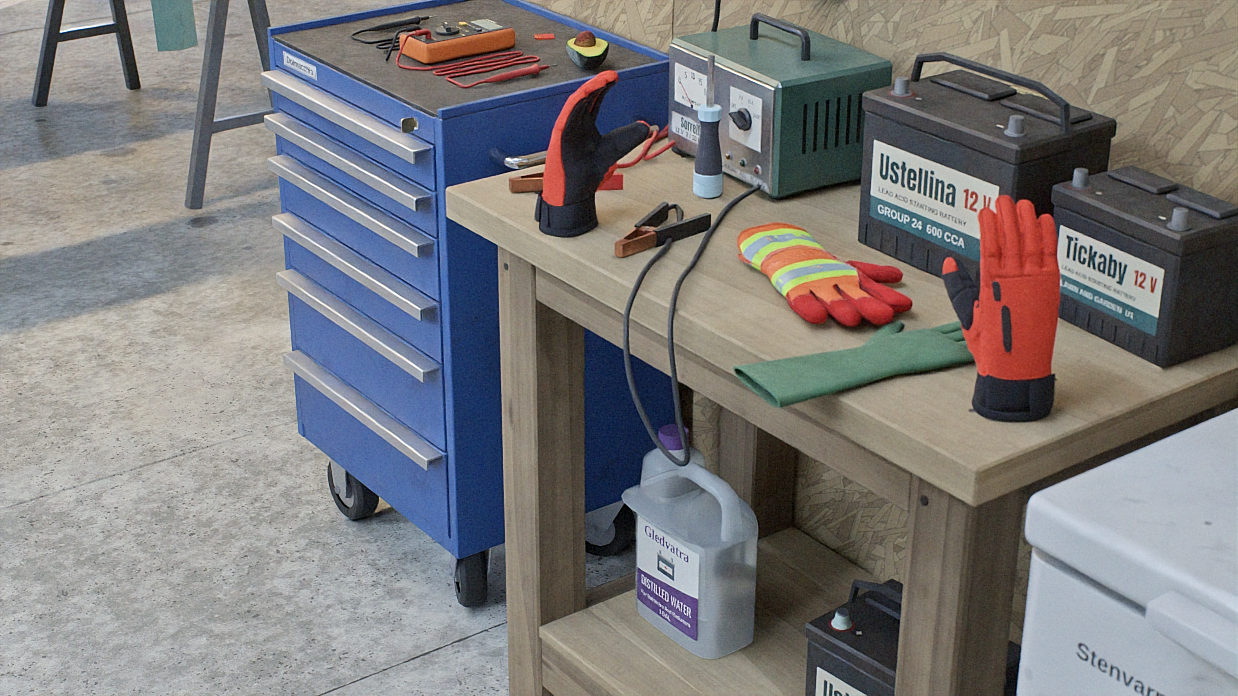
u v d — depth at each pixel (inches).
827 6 107.48
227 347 162.74
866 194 94.40
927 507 80.49
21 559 131.41
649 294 90.00
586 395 121.19
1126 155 92.79
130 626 123.91
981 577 80.59
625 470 125.61
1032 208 77.59
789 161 100.07
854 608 98.63
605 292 92.84
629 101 114.96
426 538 134.07
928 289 90.59
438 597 127.14
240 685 117.99
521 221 98.54
